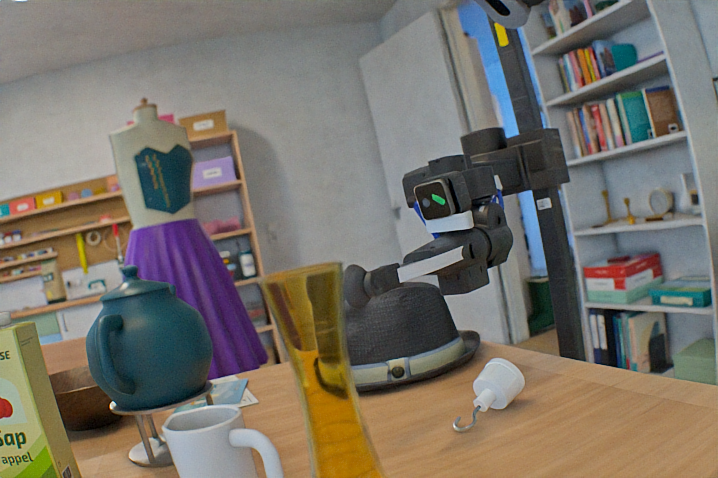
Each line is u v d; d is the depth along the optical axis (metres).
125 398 0.546
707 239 1.610
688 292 1.749
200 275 1.985
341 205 4.316
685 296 1.767
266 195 4.148
